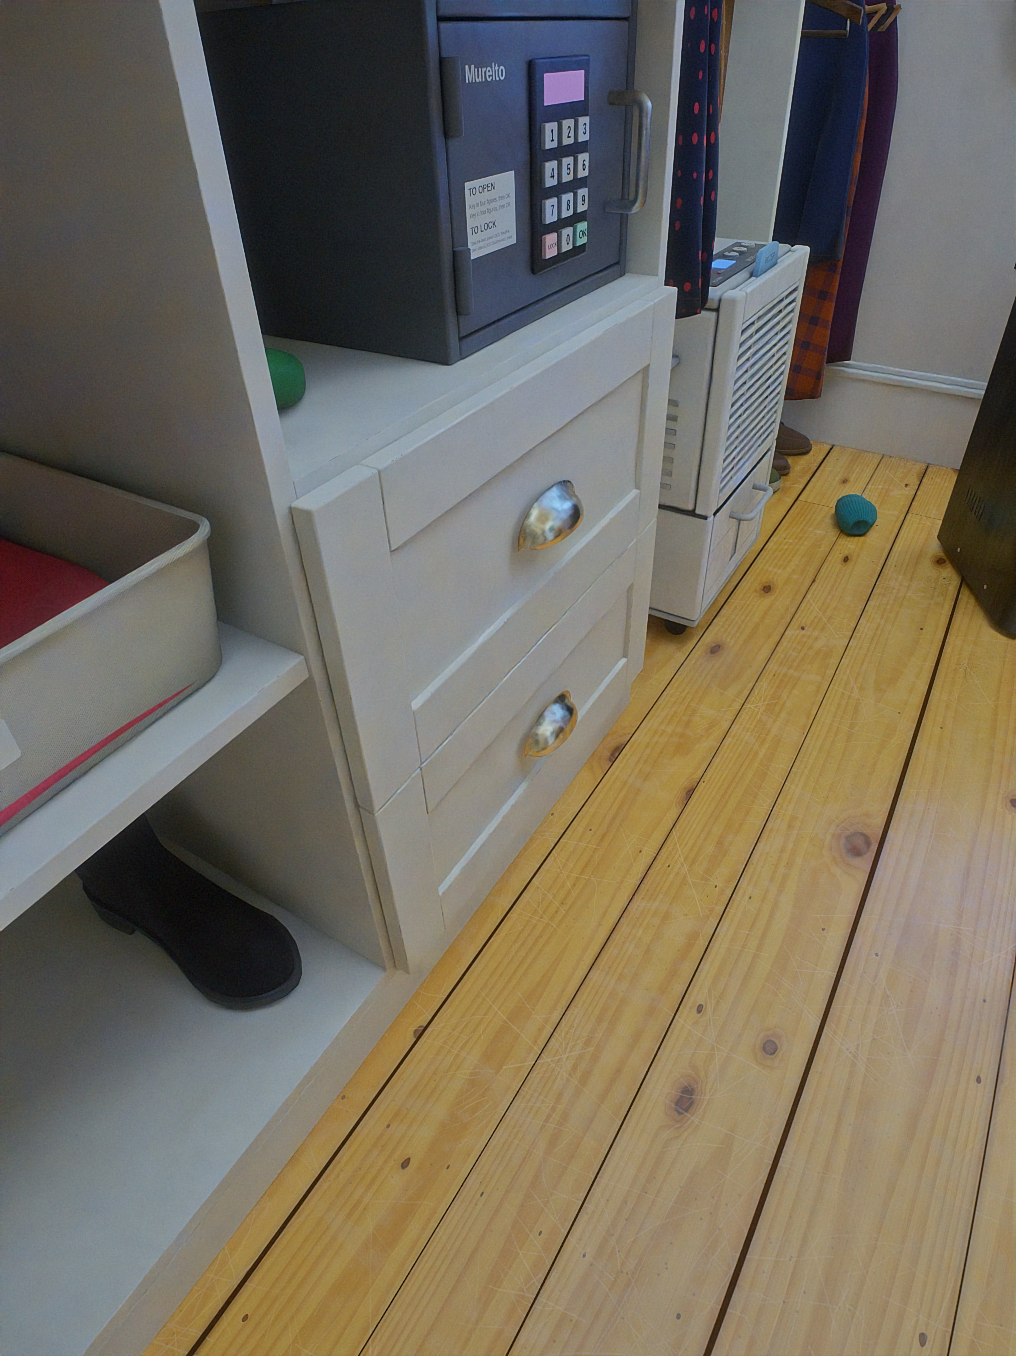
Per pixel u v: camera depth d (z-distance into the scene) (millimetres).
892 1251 635
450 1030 800
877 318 1663
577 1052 778
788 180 1295
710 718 1141
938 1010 793
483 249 582
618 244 760
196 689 488
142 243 383
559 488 699
